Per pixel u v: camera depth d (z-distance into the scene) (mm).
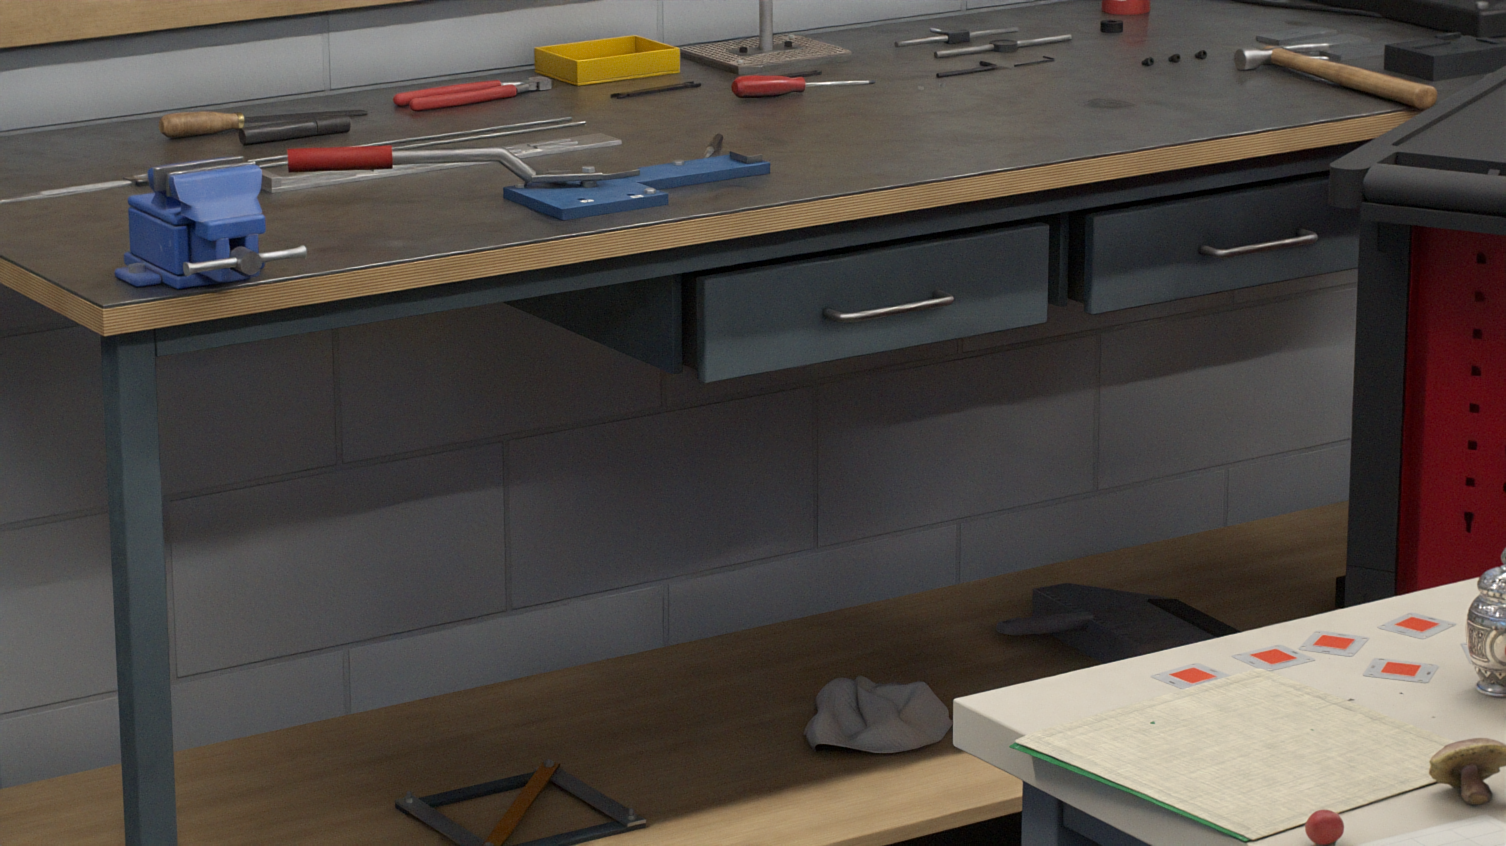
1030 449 5415
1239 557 5434
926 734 4771
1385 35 5029
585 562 5074
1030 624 5013
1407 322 4029
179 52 4613
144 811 3997
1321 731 2755
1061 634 5115
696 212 4145
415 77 4783
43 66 4528
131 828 4018
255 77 4671
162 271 3872
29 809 4591
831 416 5225
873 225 4304
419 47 4777
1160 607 5223
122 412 3882
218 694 4836
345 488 4863
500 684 4977
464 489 4954
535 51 4830
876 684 4847
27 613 4676
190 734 4828
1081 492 5480
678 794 4623
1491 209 3856
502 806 4591
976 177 4312
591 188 4198
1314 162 4615
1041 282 4437
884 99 4677
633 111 4622
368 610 4921
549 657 5078
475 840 4468
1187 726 2765
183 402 4720
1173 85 4744
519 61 4854
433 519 4940
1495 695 2823
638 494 5093
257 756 4746
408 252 3990
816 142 4459
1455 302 4026
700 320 4219
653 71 4809
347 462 4856
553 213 4127
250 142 4460
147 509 3920
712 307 4212
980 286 4394
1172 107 4625
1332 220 4643
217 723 4845
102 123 4582
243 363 4750
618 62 4780
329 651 4905
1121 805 2680
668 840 4491
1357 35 5030
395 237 4049
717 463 5147
